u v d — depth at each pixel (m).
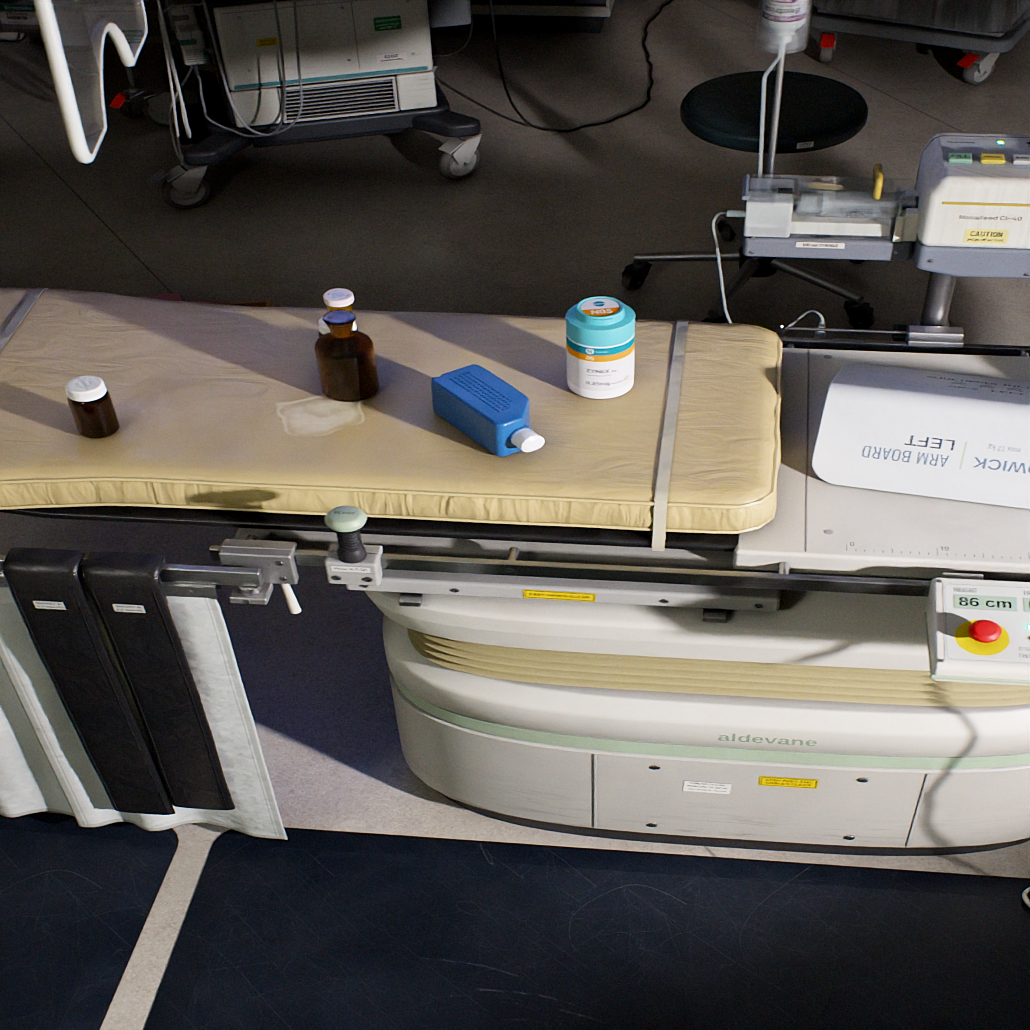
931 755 2.286
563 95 4.662
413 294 3.847
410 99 4.153
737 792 2.400
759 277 3.745
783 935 2.413
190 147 4.082
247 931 2.441
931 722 2.243
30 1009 2.345
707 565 2.056
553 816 2.521
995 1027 2.285
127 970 2.405
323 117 4.144
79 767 2.438
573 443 2.084
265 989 2.361
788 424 2.219
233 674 2.198
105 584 2.033
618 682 2.282
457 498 2.028
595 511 2.020
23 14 4.436
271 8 3.888
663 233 4.041
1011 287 3.809
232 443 2.102
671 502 2.000
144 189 4.282
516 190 4.231
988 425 2.078
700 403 2.146
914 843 2.473
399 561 2.038
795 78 3.486
